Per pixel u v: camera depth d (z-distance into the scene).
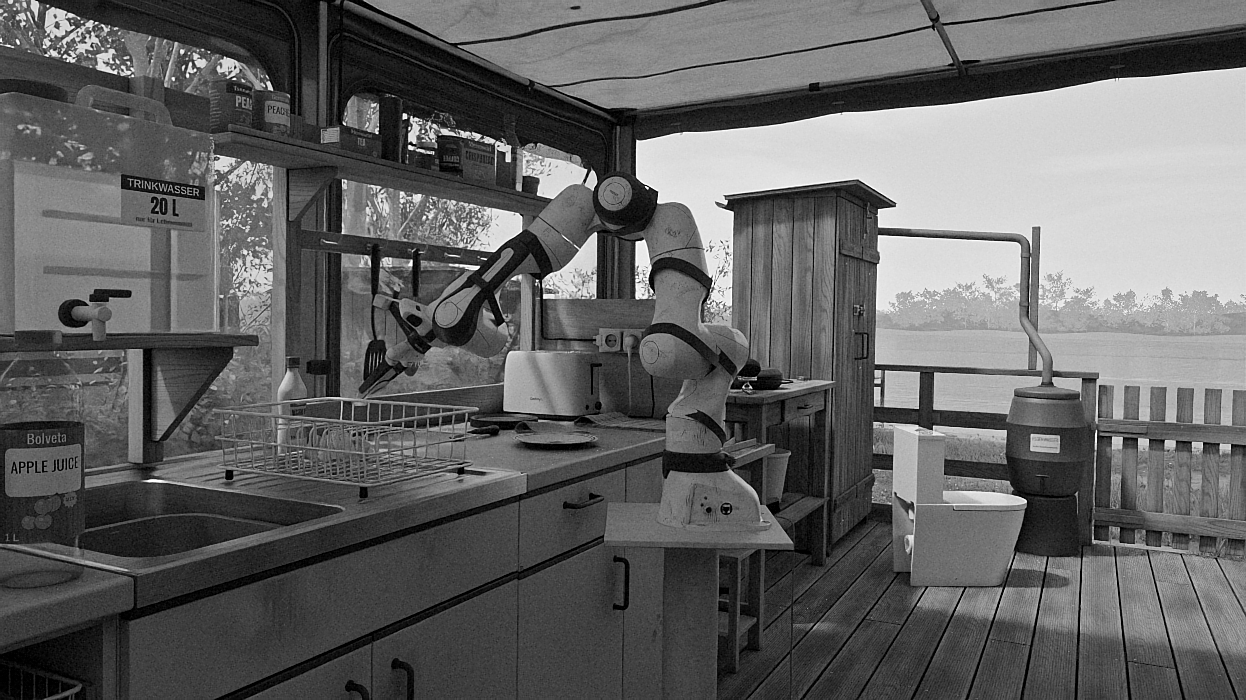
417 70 2.513
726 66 2.830
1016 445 4.651
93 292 1.327
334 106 2.244
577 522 1.956
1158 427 4.644
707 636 1.783
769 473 4.098
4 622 0.906
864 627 3.473
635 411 2.756
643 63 2.747
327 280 2.234
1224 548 6.838
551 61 2.738
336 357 2.274
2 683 1.124
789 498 4.287
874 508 5.310
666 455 1.795
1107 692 2.895
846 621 3.536
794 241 4.529
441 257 2.490
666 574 1.804
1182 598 3.907
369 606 1.393
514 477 1.707
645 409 2.741
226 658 1.162
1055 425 4.530
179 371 1.668
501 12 2.349
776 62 2.803
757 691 2.858
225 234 23.969
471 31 2.474
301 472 1.612
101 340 1.325
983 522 3.993
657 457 2.310
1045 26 2.526
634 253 3.502
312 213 2.187
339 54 2.169
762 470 3.191
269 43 2.061
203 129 1.840
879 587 3.994
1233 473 4.523
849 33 2.533
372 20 2.306
